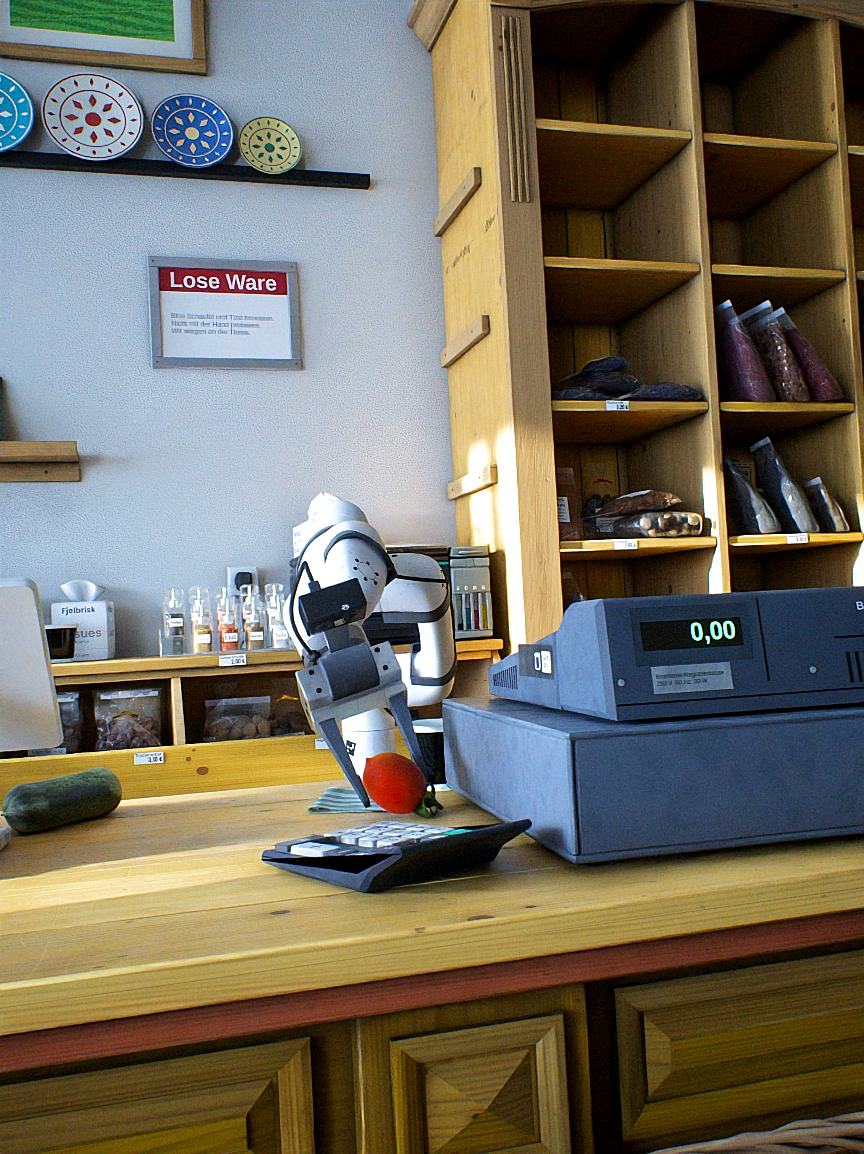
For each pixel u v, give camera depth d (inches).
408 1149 28.39
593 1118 31.17
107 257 95.64
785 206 105.29
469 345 95.41
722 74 112.09
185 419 96.79
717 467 92.09
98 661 82.73
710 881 30.42
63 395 94.01
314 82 101.69
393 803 41.71
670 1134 31.80
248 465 98.13
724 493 92.22
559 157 95.35
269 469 98.64
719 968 32.52
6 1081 26.90
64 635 84.08
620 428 98.96
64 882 34.41
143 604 94.97
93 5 95.71
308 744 79.84
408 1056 28.56
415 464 102.51
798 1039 32.80
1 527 92.06
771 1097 32.52
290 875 33.78
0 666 38.28
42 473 92.68
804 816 33.50
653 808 32.39
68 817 44.34
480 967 28.10
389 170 103.29
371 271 102.28
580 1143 29.98
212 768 77.84
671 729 32.65
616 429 99.40
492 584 93.42
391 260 102.89
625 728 32.38
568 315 104.06
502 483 89.93
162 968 25.47
